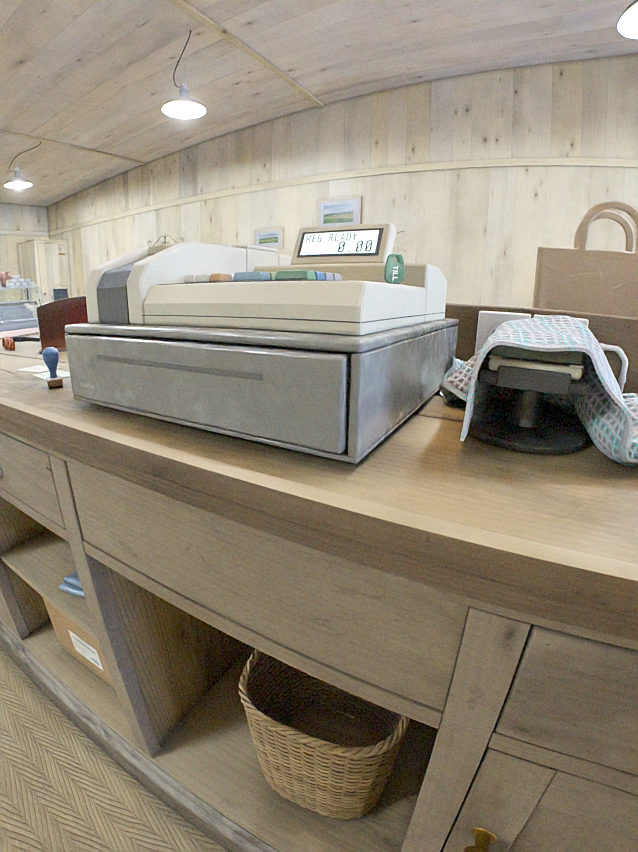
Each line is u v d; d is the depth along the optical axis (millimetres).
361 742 787
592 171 2862
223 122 4029
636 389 588
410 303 429
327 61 2929
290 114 3931
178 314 407
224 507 354
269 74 3103
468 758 318
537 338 318
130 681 664
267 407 338
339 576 335
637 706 233
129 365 413
